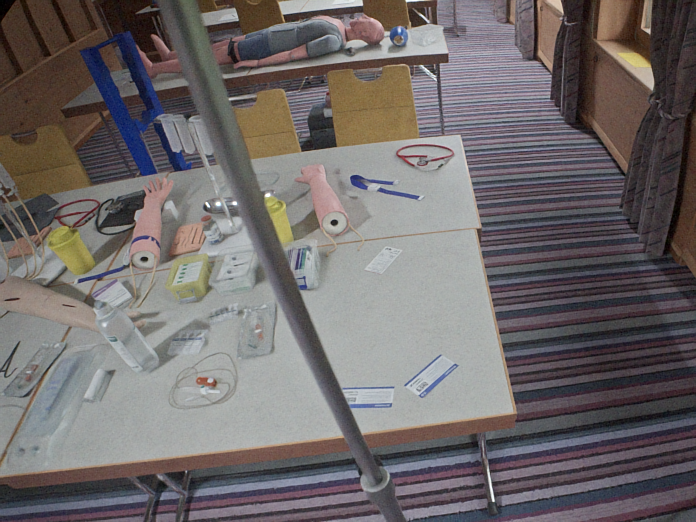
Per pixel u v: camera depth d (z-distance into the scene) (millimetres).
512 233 2836
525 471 1840
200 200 1732
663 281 2589
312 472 1803
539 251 2728
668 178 2388
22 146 1843
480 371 1205
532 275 2589
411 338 1272
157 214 1540
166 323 1290
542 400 2058
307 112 4075
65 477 996
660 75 2204
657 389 2110
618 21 3229
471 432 1160
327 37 2819
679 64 1977
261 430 1072
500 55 5182
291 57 2841
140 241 1404
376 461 594
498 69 4832
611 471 1846
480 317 1328
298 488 1756
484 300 1373
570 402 2055
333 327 1292
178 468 1052
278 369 1191
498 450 1897
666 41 2073
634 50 3155
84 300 1353
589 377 2146
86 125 3909
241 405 1115
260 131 2047
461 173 1847
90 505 1641
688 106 2291
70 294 1371
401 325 1302
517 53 5247
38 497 1640
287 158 1944
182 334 1254
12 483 974
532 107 4126
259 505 1701
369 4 4034
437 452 1883
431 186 1779
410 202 1704
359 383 1171
